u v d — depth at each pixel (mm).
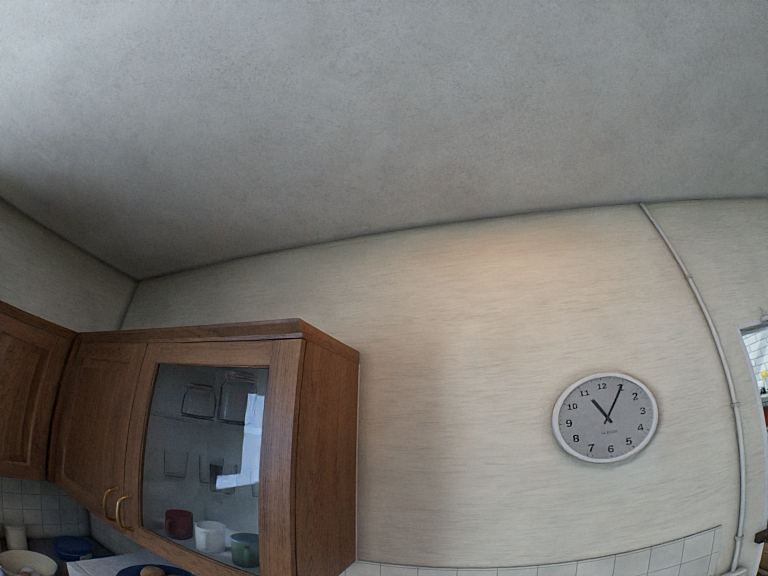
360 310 1016
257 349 644
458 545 527
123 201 924
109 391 713
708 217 802
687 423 523
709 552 253
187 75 513
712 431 478
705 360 590
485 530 537
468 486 625
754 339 1430
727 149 593
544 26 404
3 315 621
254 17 396
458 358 836
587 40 414
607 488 510
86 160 701
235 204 1003
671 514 392
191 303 1293
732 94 403
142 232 1122
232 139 733
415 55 517
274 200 996
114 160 730
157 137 682
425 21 430
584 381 659
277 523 408
